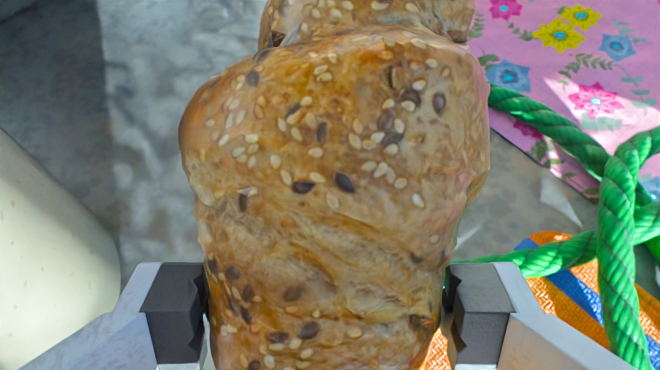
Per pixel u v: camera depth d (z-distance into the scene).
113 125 0.264
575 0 0.277
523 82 0.252
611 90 0.244
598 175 0.213
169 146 0.253
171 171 0.245
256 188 0.081
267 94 0.083
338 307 0.084
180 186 0.240
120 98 0.274
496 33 0.270
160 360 0.097
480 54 0.264
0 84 0.288
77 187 0.246
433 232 0.086
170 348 0.095
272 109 0.082
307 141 0.080
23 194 0.156
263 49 0.089
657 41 0.257
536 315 0.089
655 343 0.183
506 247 0.209
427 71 0.083
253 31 0.291
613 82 0.246
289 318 0.085
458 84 0.086
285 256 0.083
